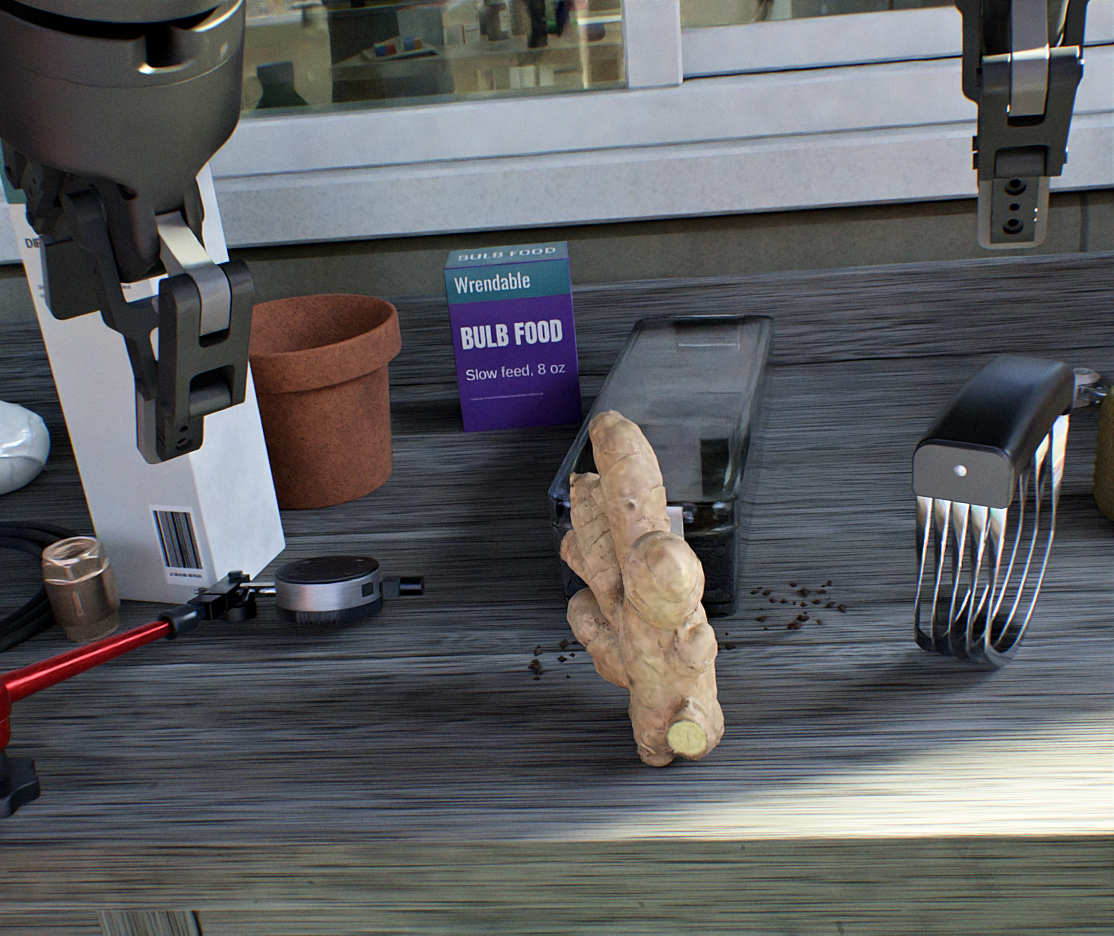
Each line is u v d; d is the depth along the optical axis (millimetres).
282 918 530
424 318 968
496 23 3197
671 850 484
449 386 983
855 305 936
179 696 605
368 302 829
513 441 866
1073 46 331
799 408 876
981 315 931
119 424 650
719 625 621
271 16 6211
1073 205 962
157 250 367
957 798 488
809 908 504
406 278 1024
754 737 535
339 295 841
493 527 748
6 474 837
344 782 532
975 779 498
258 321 836
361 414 777
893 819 480
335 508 790
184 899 515
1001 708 539
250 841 502
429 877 500
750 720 547
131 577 692
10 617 680
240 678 615
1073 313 925
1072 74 328
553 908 515
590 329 960
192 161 358
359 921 527
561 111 967
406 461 850
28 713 603
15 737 585
